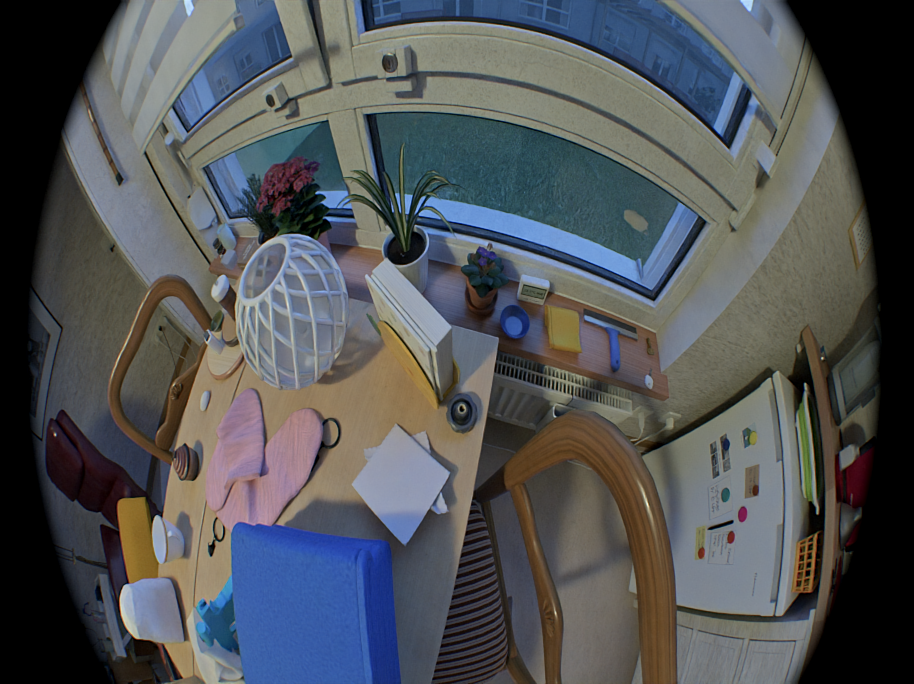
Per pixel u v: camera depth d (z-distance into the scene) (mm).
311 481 323
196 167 539
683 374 552
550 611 285
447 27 271
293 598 170
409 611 260
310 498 313
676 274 483
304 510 305
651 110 248
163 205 485
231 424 315
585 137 359
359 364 396
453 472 334
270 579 174
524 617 778
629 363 602
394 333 314
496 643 413
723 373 465
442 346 274
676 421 764
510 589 831
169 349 1053
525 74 301
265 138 504
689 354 486
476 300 627
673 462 713
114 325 492
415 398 374
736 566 255
